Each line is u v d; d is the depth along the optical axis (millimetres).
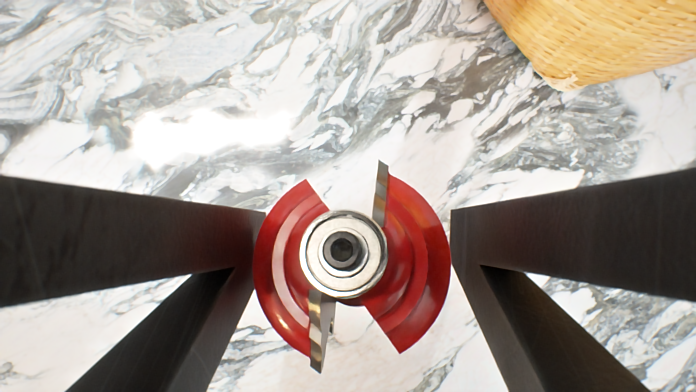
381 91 392
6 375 370
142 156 381
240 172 384
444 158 392
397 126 391
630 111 401
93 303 375
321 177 387
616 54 325
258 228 96
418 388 384
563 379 63
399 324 86
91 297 375
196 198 382
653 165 400
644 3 260
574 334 70
